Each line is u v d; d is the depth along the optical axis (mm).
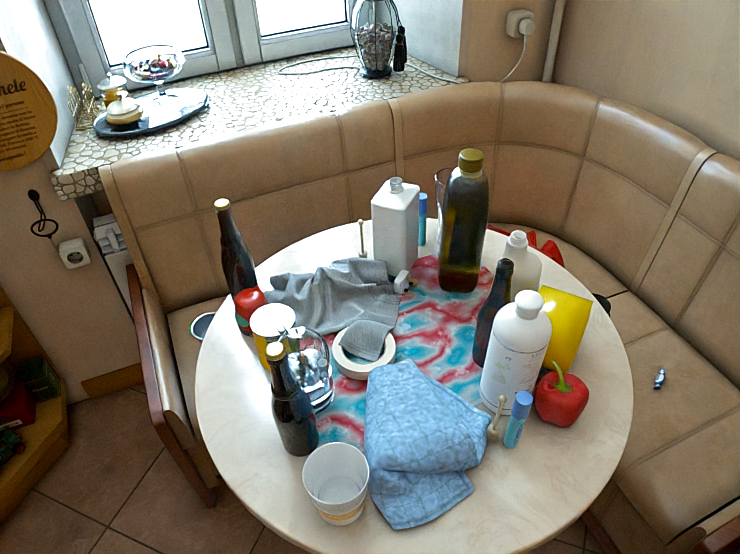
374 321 1023
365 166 1511
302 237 1547
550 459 825
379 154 1502
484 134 1575
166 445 1198
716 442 1133
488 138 1586
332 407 907
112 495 1570
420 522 752
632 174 1415
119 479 1607
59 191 1311
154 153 1296
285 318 922
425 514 756
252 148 1352
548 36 1653
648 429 1166
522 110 1527
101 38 1527
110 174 1260
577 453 830
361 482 768
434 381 928
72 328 1624
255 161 1369
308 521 768
